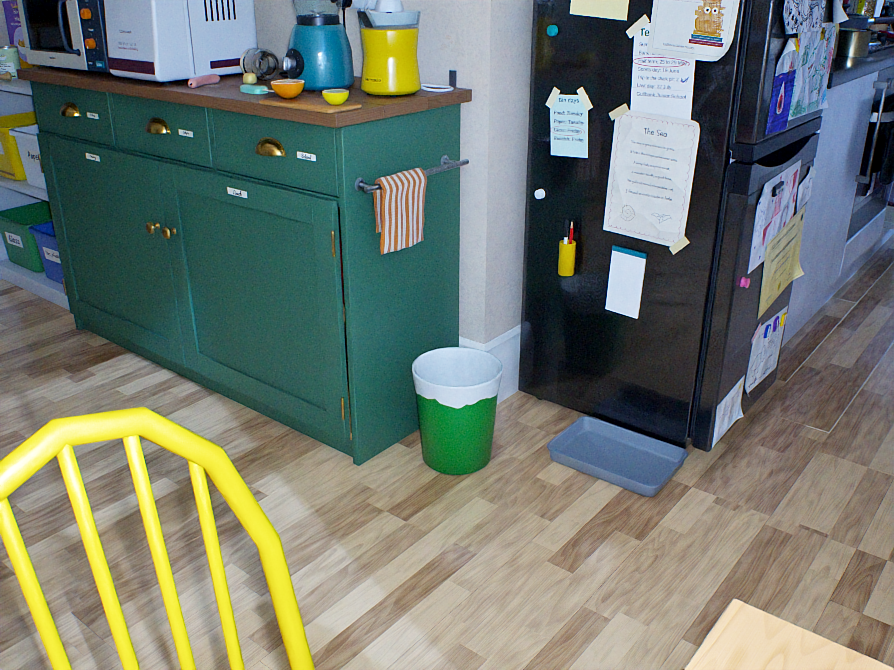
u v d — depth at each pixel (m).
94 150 2.388
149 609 1.642
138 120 2.231
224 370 2.328
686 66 1.804
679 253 1.961
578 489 2.024
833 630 1.588
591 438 2.233
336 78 1.991
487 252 2.203
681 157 1.879
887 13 3.728
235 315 2.219
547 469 2.103
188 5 2.097
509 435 2.253
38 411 2.362
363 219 1.891
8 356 2.690
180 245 2.262
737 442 2.219
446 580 1.726
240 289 2.166
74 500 0.583
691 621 1.616
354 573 1.745
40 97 2.527
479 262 2.223
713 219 1.881
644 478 2.061
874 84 2.640
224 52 2.217
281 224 1.975
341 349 1.980
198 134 2.083
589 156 2.027
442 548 1.821
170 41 2.090
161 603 1.658
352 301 1.934
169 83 2.147
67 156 2.499
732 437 2.241
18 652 1.531
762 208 1.917
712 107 1.799
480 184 2.137
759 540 1.842
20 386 2.501
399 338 2.109
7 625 1.594
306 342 2.062
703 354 2.023
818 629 1.591
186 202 2.193
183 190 2.170
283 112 1.818
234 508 0.706
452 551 1.811
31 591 0.563
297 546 1.825
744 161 1.844
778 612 1.635
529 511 1.943
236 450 2.181
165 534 1.859
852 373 2.588
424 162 2.007
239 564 1.769
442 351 2.139
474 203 2.169
